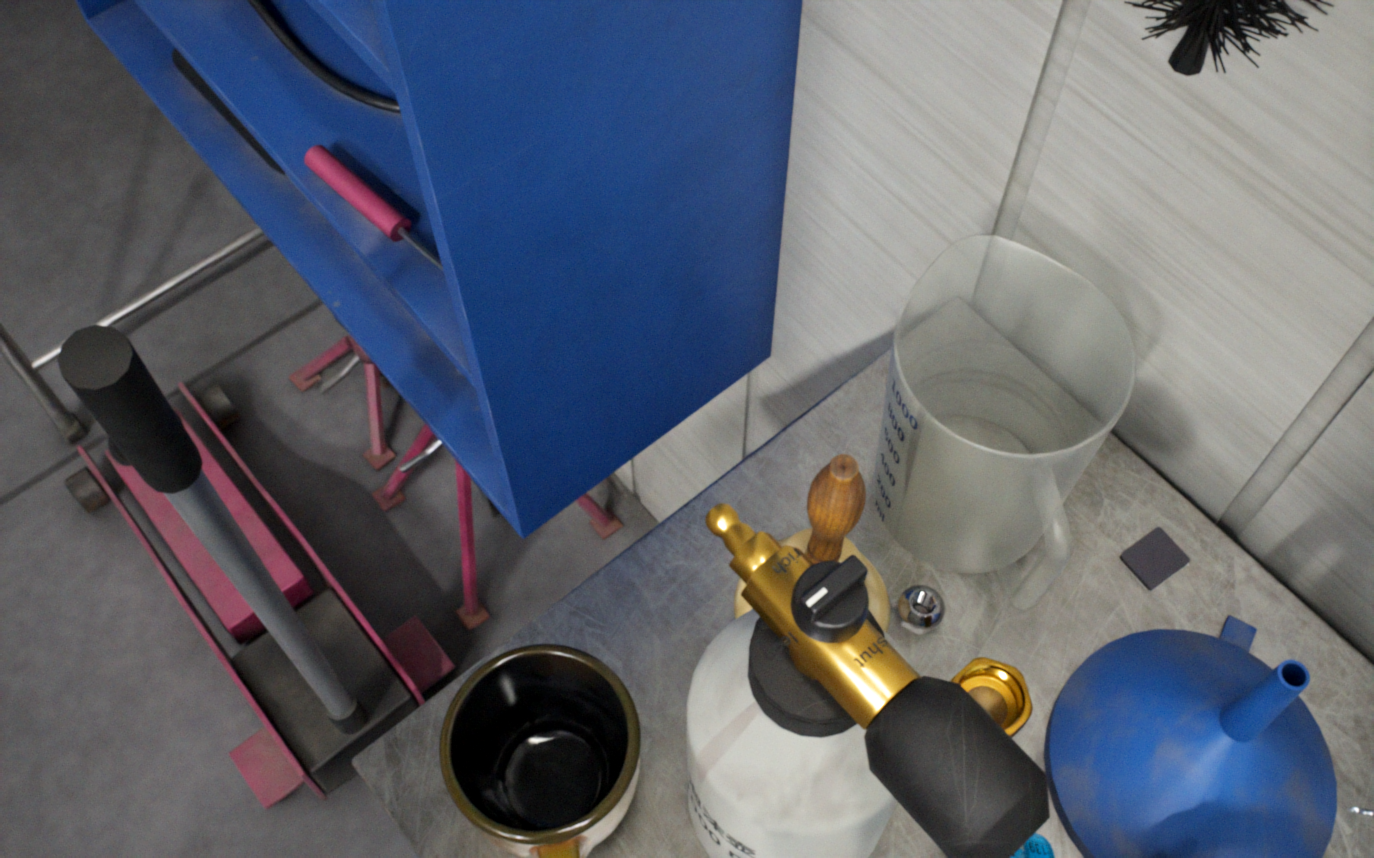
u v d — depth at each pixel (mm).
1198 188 610
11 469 1734
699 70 749
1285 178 567
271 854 1498
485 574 1668
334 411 1782
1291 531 697
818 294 967
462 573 1669
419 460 1497
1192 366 684
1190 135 595
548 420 910
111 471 1734
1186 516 739
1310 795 630
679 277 898
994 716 679
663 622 705
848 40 759
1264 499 706
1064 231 704
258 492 1660
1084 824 639
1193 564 725
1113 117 627
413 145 644
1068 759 652
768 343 1074
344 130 932
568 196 746
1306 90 533
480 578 1666
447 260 717
